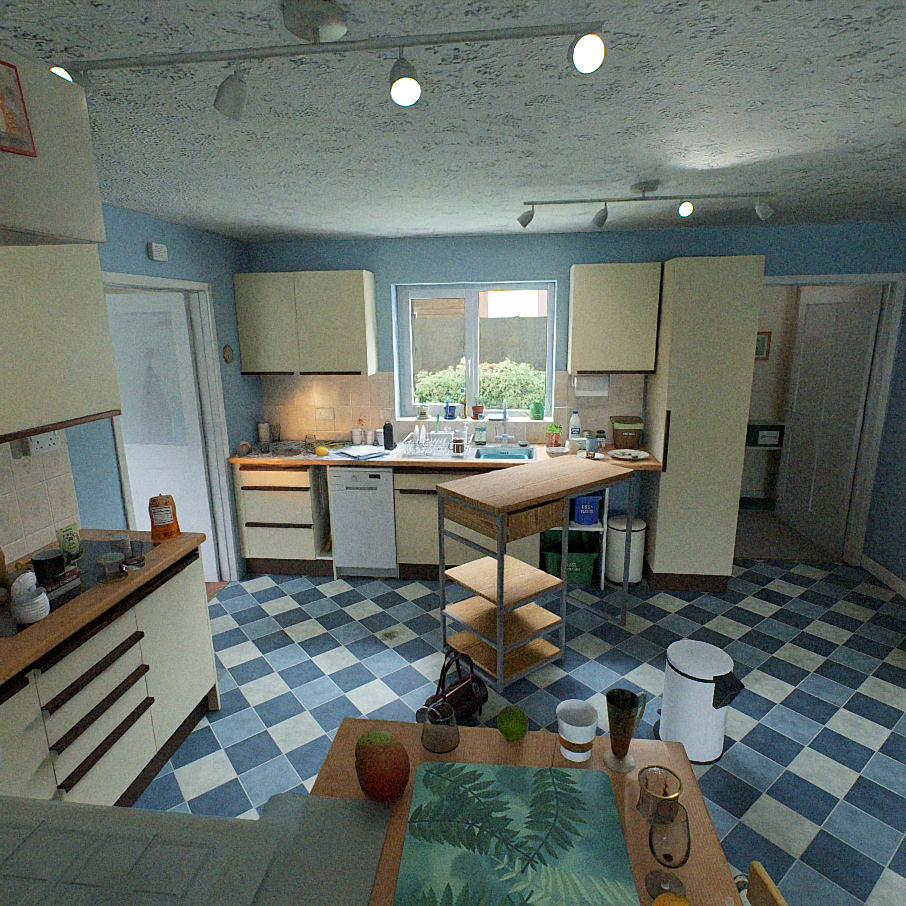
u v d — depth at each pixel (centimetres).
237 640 337.3
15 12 106.9
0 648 168.1
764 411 559.5
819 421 457.7
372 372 415.4
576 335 380.8
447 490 293.2
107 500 282.5
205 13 108.2
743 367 345.9
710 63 133.1
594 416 421.7
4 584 209.1
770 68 136.4
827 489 449.6
